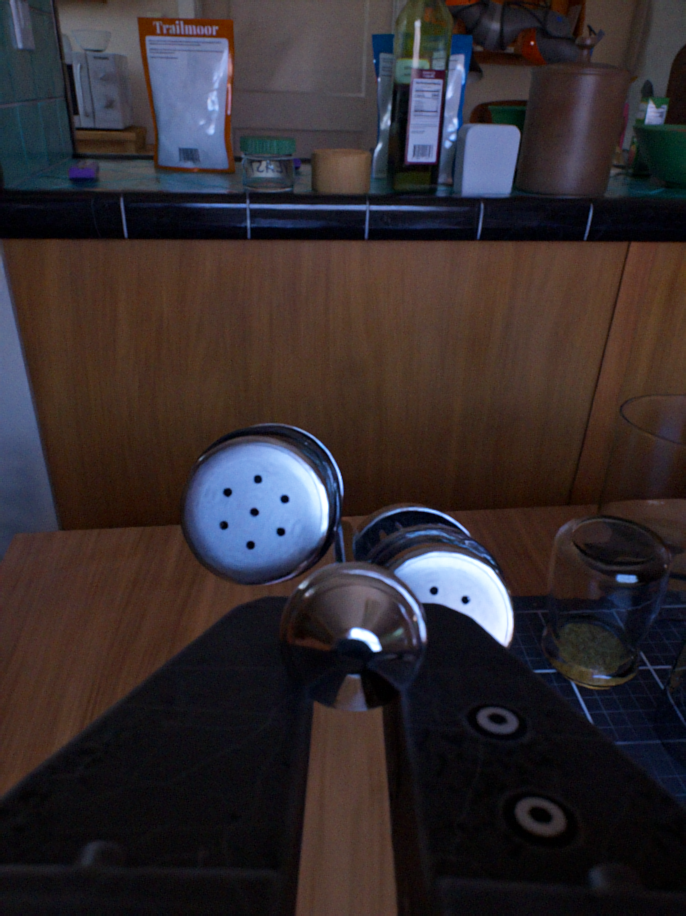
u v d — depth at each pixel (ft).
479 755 0.287
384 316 3.015
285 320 2.963
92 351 2.916
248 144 2.756
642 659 1.314
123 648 1.309
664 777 1.090
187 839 0.237
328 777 1.082
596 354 3.251
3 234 2.607
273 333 2.985
